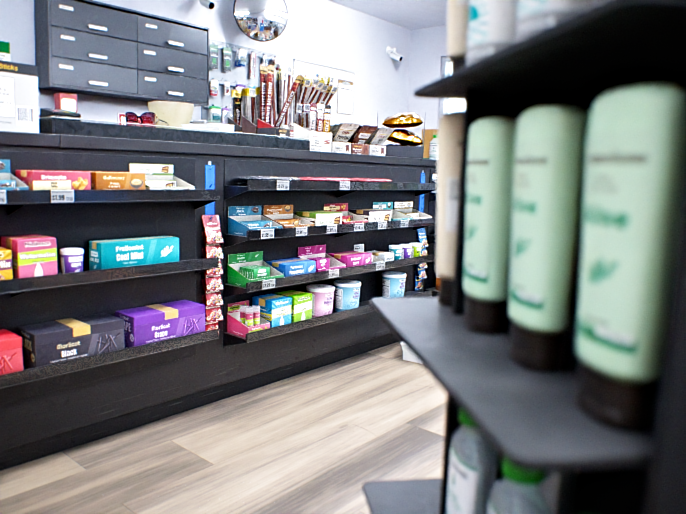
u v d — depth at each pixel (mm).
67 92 3818
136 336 1762
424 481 636
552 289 374
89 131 1748
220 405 2209
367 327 2830
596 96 524
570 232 368
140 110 4224
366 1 5503
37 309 1647
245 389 2352
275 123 2648
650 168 272
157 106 2324
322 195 2479
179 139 1984
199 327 1934
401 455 1861
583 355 317
